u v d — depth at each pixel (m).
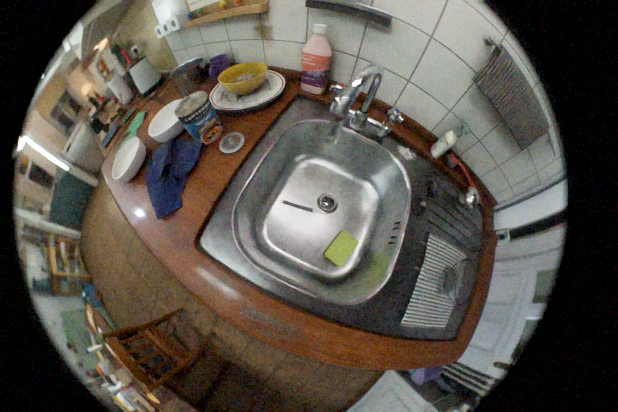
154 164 0.293
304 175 0.519
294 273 0.355
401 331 0.226
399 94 0.309
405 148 0.373
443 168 0.345
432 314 0.227
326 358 0.208
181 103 0.267
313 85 0.380
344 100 0.176
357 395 0.635
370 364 0.192
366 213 0.479
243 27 0.282
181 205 0.304
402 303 0.256
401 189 0.367
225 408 0.541
